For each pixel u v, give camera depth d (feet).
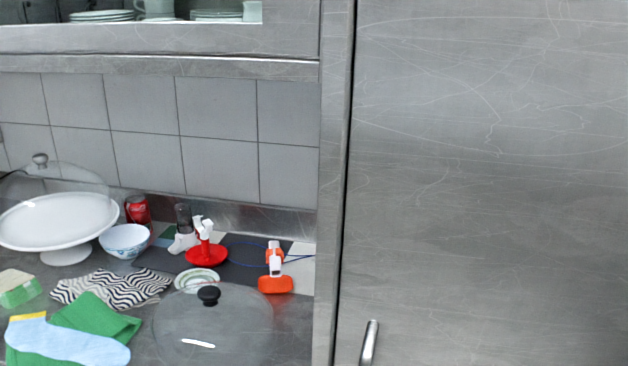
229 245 3.926
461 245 1.653
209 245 3.617
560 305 1.678
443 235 1.650
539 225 1.549
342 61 1.356
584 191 1.458
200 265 3.531
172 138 3.921
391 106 1.479
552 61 1.301
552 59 1.299
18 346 2.675
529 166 1.464
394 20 1.354
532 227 1.559
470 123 1.446
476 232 1.616
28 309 3.056
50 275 3.446
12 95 4.103
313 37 2.127
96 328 2.851
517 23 1.277
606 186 1.432
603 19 1.212
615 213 1.465
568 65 1.295
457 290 1.746
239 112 3.675
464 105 1.424
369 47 1.408
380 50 1.405
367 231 1.712
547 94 1.349
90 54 2.443
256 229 4.081
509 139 1.440
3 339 2.760
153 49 2.328
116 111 3.923
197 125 3.811
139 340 2.850
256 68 2.249
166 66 2.346
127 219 3.913
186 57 2.301
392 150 1.546
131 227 3.867
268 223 4.023
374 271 1.788
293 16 2.101
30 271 3.478
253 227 4.078
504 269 1.659
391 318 1.881
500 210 1.557
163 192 4.170
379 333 1.934
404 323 1.879
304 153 3.715
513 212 1.550
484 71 1.363
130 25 2.293
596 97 1.316
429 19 1.330
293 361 2.732
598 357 1.754
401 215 1.650
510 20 1.278
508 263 1.644
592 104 1.329
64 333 2.793
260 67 2.242
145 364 2.660
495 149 1.465
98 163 4.229
